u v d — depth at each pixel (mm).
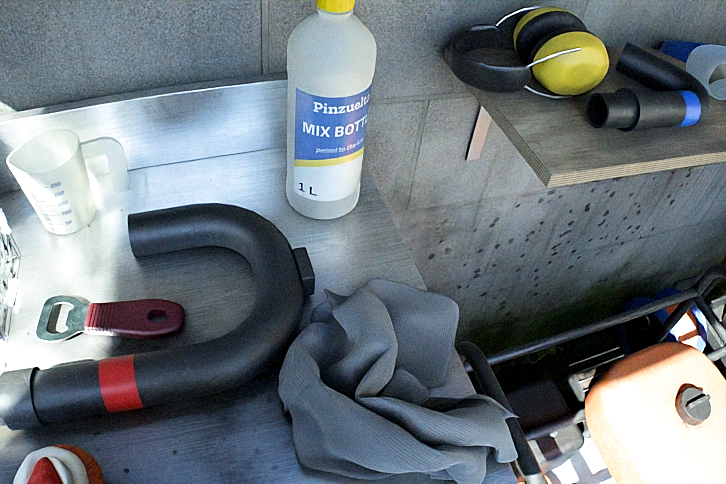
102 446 398
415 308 525
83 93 555
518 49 637
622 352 1557
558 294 1317
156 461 398
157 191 608
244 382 441
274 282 482
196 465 401
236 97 608
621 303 1524
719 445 777
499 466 428
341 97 489
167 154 632
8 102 523
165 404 434
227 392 450
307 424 420
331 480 407
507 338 1404
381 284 539
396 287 543
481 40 655
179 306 489
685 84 627
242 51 591
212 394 446
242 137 653
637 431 795
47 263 517
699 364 894
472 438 391
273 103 632
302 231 589
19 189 585
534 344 998
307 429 419
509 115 576
